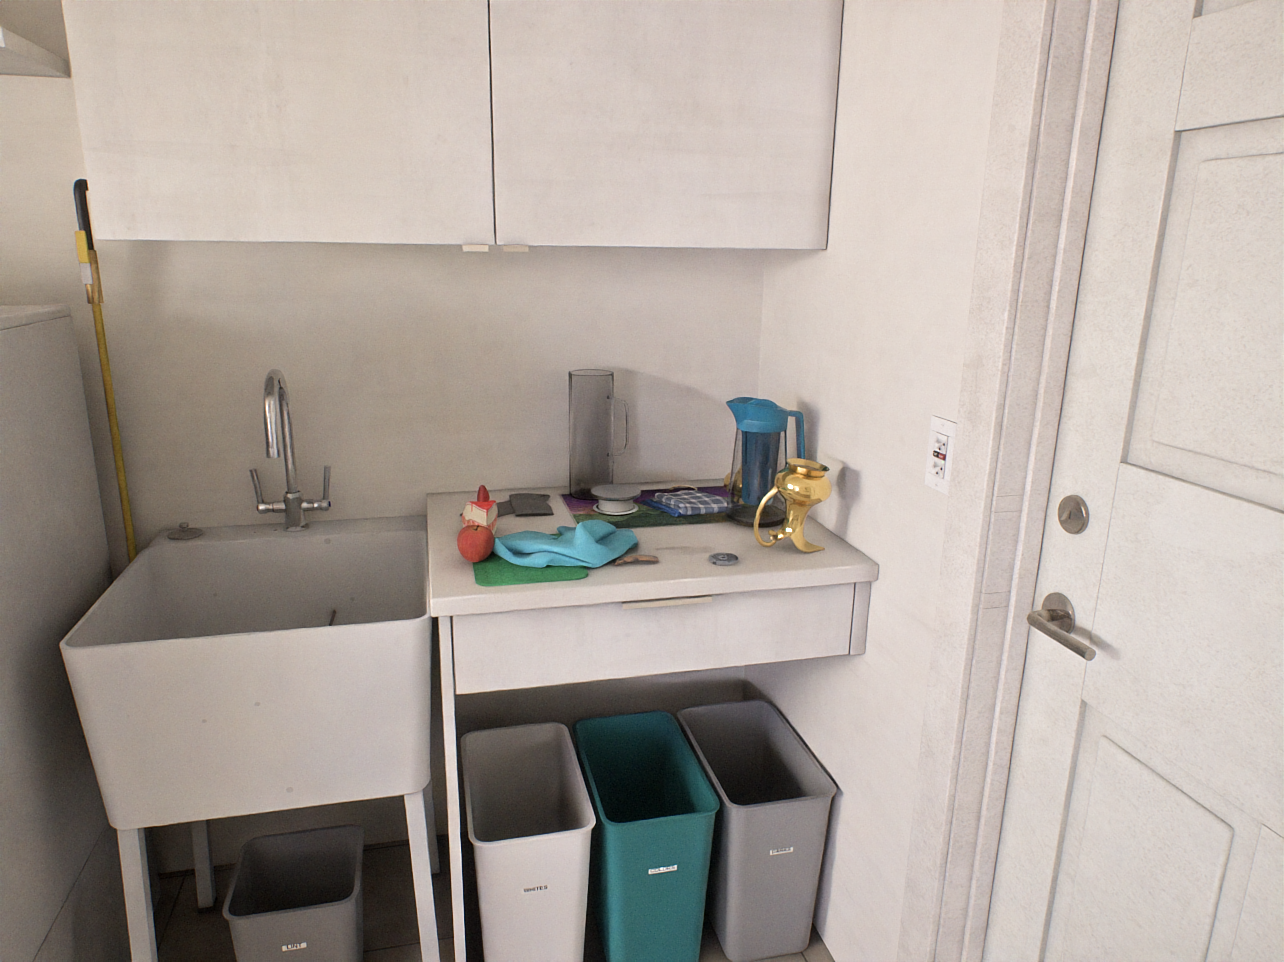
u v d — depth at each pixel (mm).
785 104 1629
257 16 1396
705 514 1855
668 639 1546
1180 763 1055
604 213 1603
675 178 1617
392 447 1948
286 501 1854
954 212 1311
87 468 1687
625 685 2243
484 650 1469
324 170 1476
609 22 1521
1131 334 1096
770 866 1775
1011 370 1201
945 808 1385
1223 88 955
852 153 1607
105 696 1354
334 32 1427
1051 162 1134
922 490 1433
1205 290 995
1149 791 1110
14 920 1318
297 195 1476
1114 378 1127
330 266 1821
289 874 1814
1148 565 1088
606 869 1713
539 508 1863
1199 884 1043
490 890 1632
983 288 1227
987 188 1208
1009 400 1212
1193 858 1049
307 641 1402
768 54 1598
